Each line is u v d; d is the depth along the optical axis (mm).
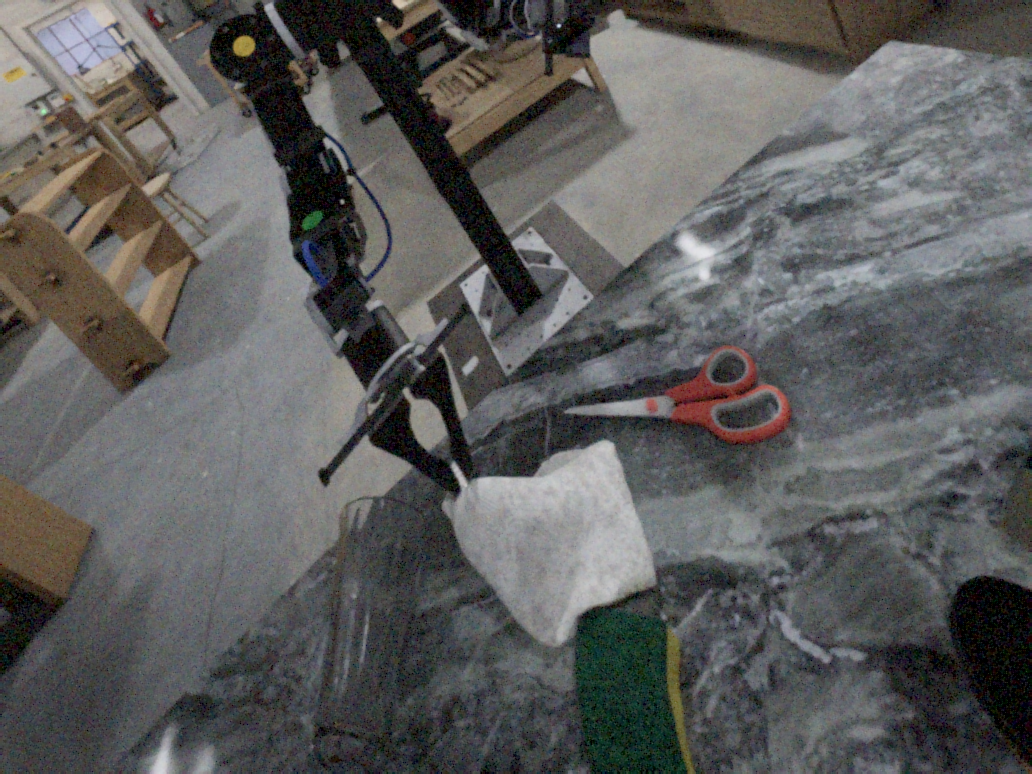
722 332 541
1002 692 261
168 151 5785
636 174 1778
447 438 588
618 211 1673
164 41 6686
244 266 2602
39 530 1561
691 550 420
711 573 405
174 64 6607
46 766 1198
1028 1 1644
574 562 428
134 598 1402
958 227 526
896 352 463
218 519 1461
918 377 444
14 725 1306
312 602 524
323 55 760
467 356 934
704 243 637
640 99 2150
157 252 2814
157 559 1460
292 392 1711
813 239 579
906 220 553
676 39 2432
